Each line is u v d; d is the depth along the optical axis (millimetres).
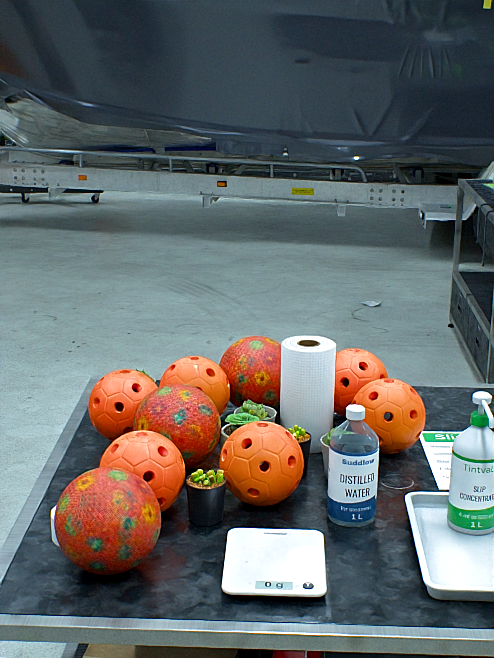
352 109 6966
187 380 2358
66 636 1674
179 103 7070
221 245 7907
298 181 7578
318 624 1681
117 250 7722
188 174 7663
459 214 5819
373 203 7528
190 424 2126
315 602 1741
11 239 8031
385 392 2244
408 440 2250
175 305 6376
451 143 7016
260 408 2308
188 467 2175
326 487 2148
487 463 1911
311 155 7103
